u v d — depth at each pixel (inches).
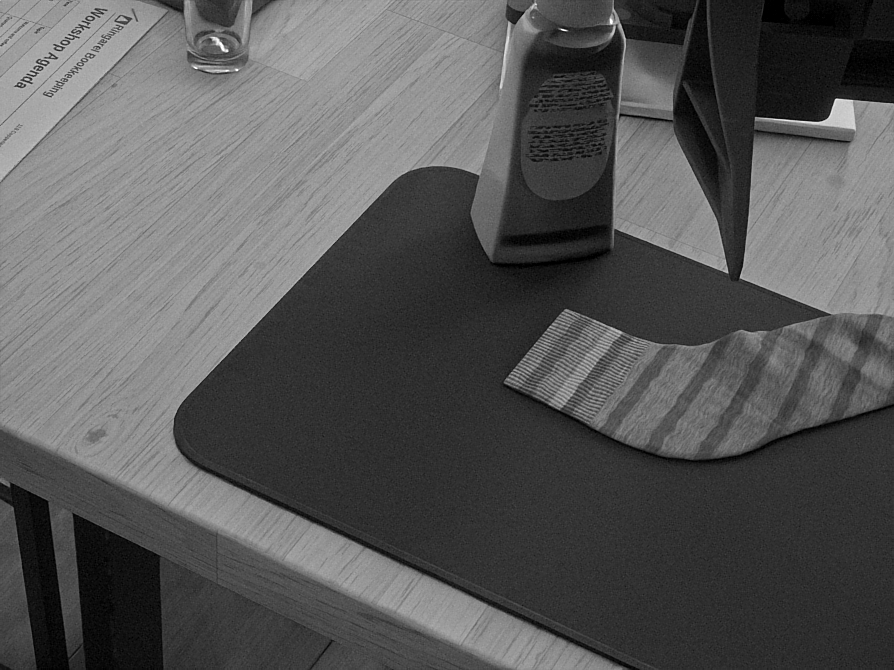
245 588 33.19
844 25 28.35
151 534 33.62
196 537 33.00
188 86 41.63
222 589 68.57
